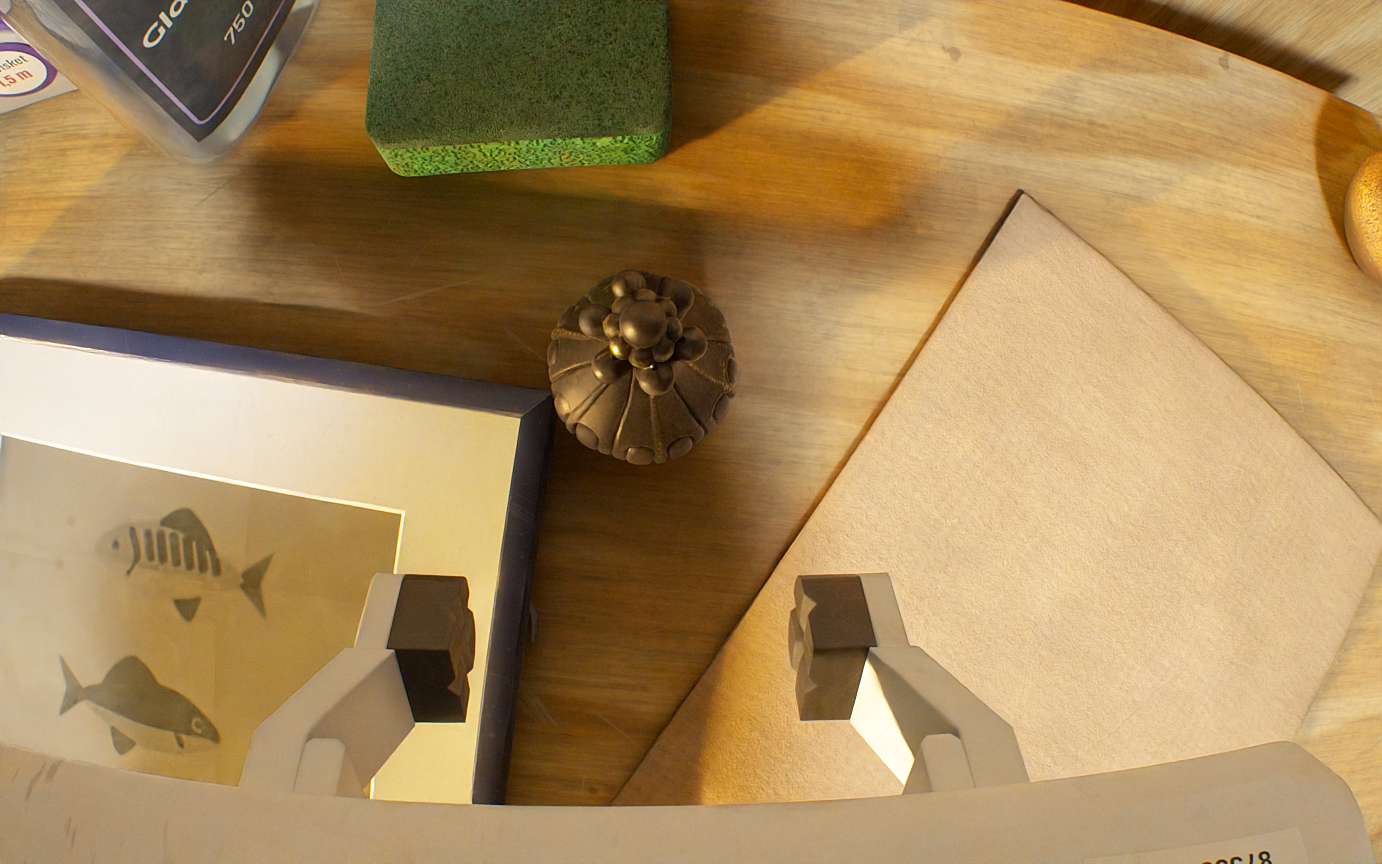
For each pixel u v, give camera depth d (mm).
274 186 291
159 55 217
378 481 273
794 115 306
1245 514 303
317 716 115
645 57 271
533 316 293
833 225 303
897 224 305
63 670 261
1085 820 100
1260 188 319
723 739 282
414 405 275
